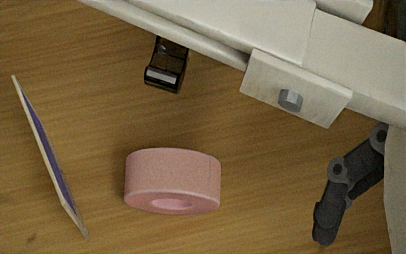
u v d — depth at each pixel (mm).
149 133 651
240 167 645
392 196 284
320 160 645
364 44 263
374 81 260
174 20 262
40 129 578
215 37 262
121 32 668
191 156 579
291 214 637
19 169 647
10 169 647
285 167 644
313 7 262
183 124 652
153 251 632
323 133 649
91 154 648
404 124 267
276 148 647
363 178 544
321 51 262
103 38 667
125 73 661
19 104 657
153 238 634
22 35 668
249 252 631
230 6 260
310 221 635
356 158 527
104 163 647
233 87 658
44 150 533
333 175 532
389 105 259
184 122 652
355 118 651
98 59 664
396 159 284
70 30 669
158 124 652
